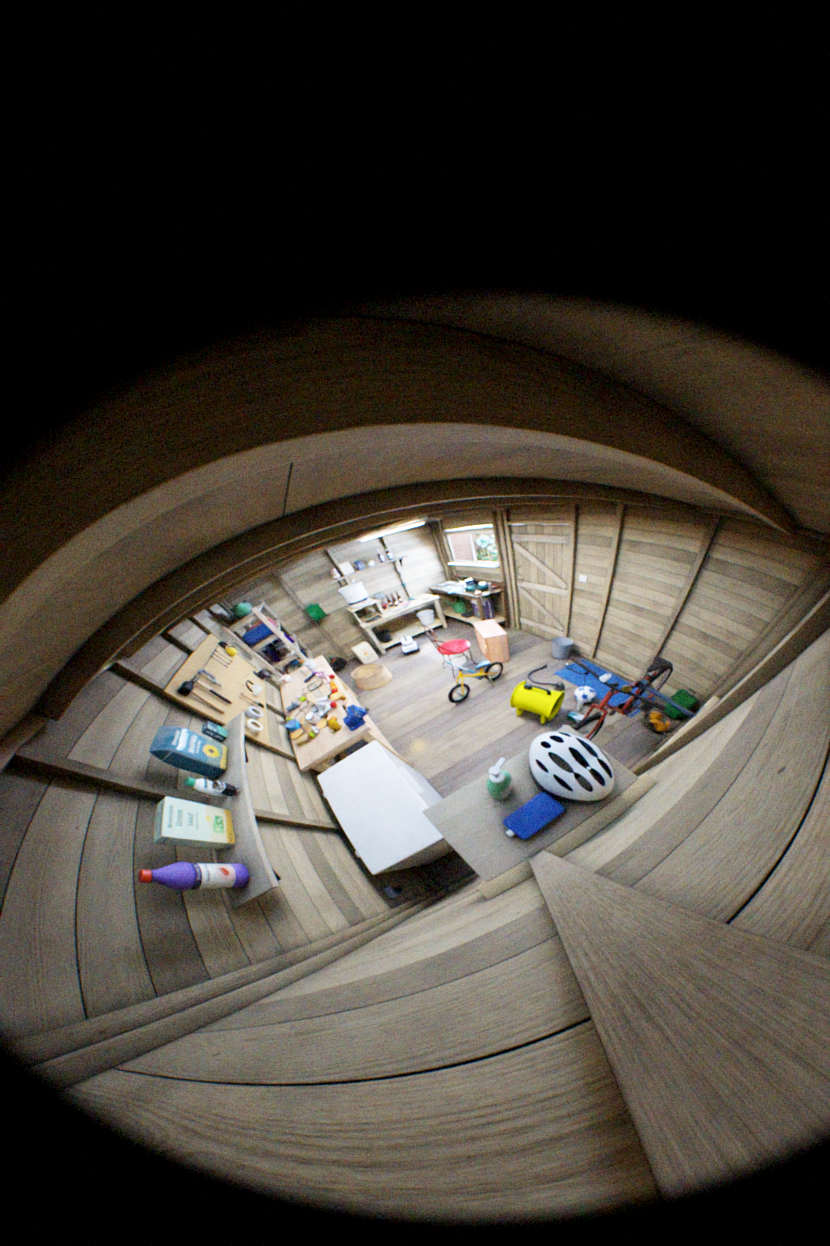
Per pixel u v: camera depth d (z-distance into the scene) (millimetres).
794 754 121
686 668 1781
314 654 3214
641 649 2048
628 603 1694
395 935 570
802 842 61
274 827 883
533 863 421
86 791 222
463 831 610
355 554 2133
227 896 431
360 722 1533
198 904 334
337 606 2736
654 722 2107
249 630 1691
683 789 332
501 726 2415
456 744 2386
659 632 1713
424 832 1155
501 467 227
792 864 57
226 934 328
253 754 1115
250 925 411
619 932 62
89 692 284
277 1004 164
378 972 235
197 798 556
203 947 249
